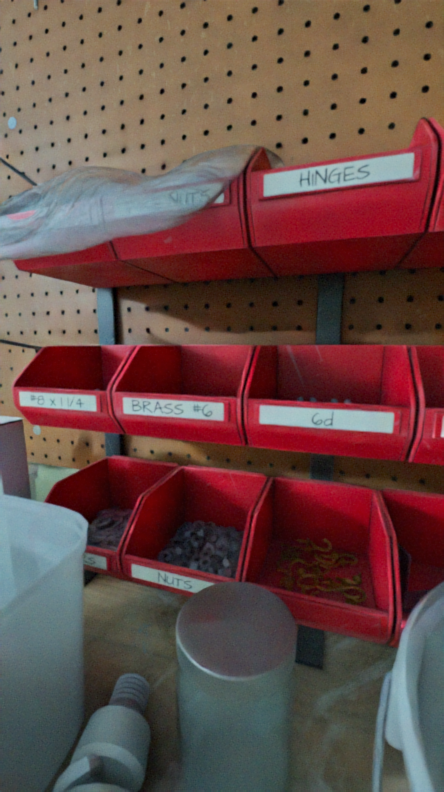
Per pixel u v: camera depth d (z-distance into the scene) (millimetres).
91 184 398
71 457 474
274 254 249
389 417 200
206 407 237
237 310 366
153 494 330
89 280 348
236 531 366
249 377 239
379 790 112
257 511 290
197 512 400
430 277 304
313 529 357
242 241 228
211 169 351
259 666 165
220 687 161
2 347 484
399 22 281
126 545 290
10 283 461
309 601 237
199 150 352
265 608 203
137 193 231
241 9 318
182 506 400
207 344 383
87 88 381
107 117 379
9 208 282
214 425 243
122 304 410
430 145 174
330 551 350
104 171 390
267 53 317
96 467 411
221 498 386
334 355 323
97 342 430
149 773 211
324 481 352
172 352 354
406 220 194
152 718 244
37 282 446
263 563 328
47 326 452
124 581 390
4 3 399
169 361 349
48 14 382
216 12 325
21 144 421
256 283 355
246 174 206
